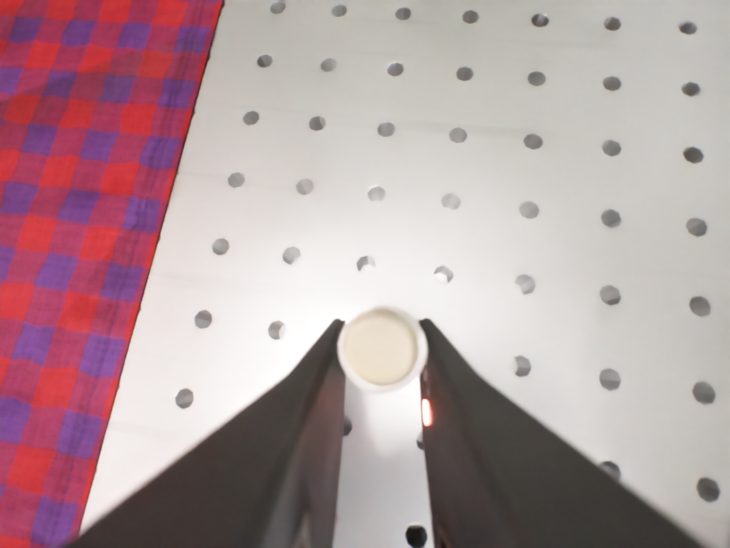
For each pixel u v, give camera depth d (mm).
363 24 142
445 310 115
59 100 144
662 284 112
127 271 126
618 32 132
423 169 126
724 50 127
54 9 155
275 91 138
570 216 119
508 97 130
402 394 111
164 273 125
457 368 63
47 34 152
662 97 125
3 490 113
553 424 106
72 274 127
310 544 54
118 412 116
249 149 133
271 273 122
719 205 116
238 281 123
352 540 103
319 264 122
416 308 116
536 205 121
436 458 67
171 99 140
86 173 135
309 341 116
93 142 138
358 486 106
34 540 109
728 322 108
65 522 109
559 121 126
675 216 116
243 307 121
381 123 132
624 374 107
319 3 145
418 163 127
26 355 122
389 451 107
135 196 132
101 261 127
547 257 116
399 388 69
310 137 133
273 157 132
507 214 120
